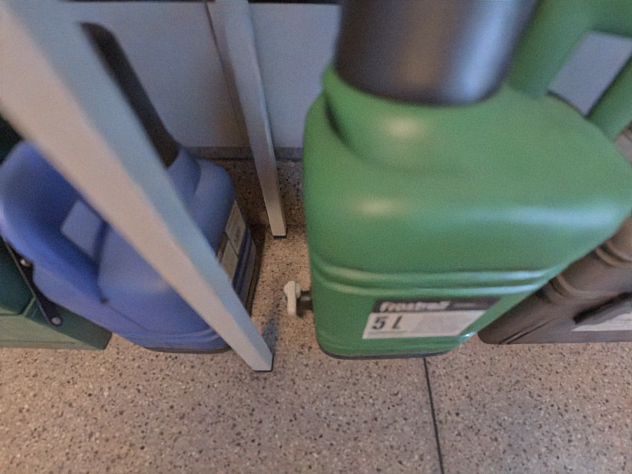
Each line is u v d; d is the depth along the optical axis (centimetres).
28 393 27.7
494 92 9.6
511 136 10.0
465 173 10.5
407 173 10.5
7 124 19.9
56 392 27.9
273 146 28.3
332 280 16.0
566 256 13.3
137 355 30.0
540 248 12.5
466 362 30.4
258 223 39.6
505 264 13.6
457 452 26.0
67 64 5.6
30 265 21.5
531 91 11.4
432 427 27.1
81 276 16.1
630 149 16.7
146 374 29.0
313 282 18.1
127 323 21.6
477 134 9.7
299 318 32.5
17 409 27.0
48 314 23.1
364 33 8.4
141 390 28.2
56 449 25.3
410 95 9.0
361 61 9.0
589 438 26.8
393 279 14.6
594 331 27.4
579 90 23.2
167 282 17.9
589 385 29.4
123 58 14.9
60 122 6.2
